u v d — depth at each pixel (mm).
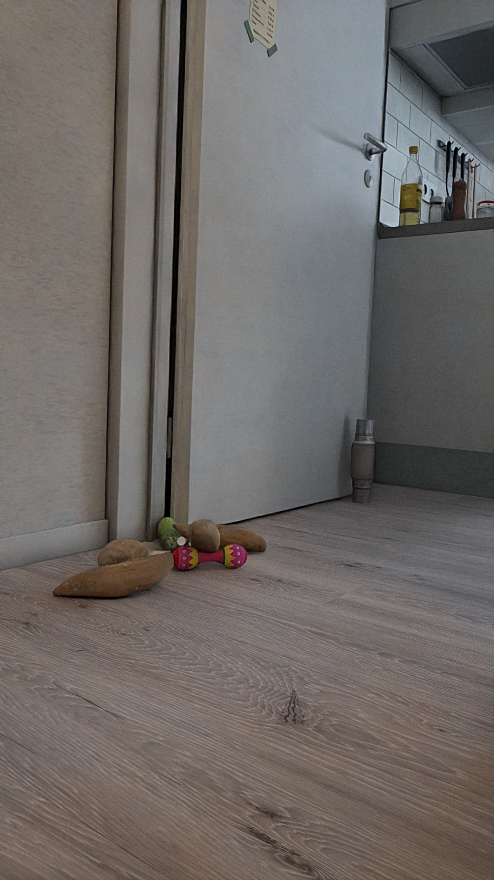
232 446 1631
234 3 1501
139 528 1449
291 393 1818
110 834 534
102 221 1339
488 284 2211
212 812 566
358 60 1950
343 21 1867
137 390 1410
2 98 1147
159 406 1466
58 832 533
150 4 1349
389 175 2458
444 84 2643
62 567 1248
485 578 1296
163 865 503
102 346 1366
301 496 1904
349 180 1967
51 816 552
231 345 1595
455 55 2418
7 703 734
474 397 2254
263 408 1721
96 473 1382
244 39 1539
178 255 1633
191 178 1473
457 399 2288
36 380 1248
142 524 1455
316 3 1756
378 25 2026
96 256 1335
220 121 1497
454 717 746
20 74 1170
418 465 2381
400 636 979
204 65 1441
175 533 1392
